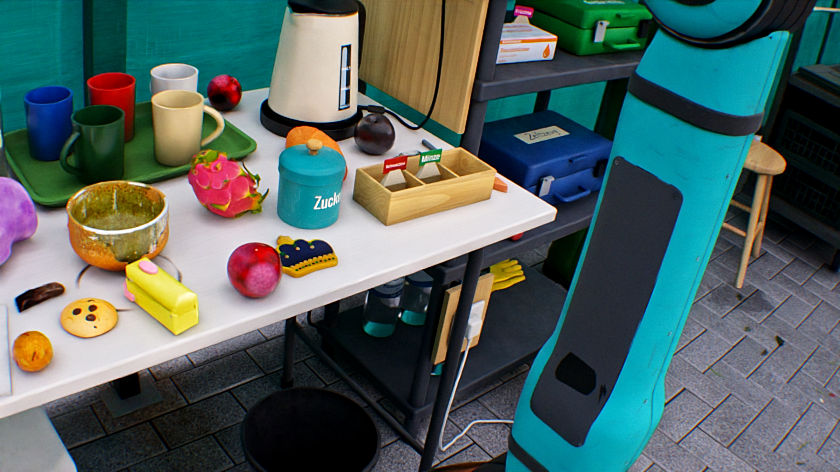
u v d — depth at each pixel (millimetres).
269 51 1576
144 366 743
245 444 1276
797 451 1794
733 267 2630
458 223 1060
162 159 1075
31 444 1092
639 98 511
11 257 835
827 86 2547
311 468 1513
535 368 662
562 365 628
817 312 2434
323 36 1153
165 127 1044
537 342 1896
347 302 2135
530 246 1592
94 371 702
